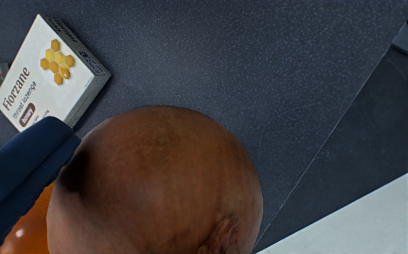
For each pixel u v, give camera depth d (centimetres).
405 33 91.7
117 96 23.5
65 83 22.0
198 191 6.0
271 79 19.1
